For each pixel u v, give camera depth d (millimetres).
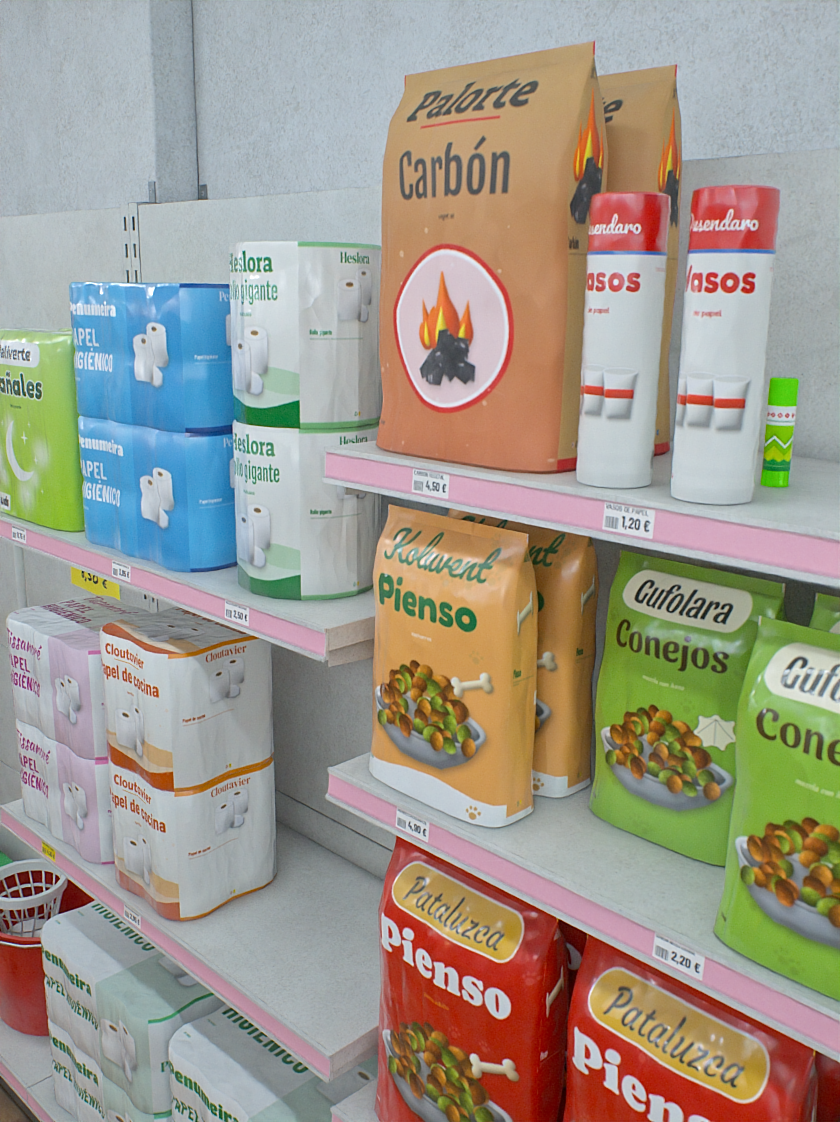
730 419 896
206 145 2137
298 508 1367
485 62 1080
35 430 1767
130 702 1708
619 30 1452
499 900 1260
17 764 2926
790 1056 1011
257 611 1381
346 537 1398
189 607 1486
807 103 1292
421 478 1128
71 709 1846
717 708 1076
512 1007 1216
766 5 1307
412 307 1129
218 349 1473
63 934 2140
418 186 1094
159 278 2042
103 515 1658
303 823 2011
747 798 947
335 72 1847
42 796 2014
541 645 1219
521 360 1050
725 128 1370
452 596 1151
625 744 1167
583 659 1228
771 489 997
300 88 1916
